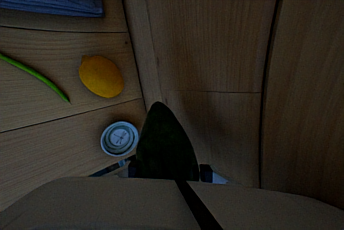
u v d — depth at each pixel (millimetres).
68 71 267
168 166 126
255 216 73
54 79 260
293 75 86
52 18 246
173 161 124
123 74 316
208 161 181
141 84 341
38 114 260
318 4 75
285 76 88
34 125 262
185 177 124
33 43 241
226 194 86
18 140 257
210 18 120
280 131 99
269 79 95
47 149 278
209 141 167
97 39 280
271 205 81
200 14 128
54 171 291
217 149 159
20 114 251
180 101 199
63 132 283
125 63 314
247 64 103
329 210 83
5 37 229
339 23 72
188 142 139
